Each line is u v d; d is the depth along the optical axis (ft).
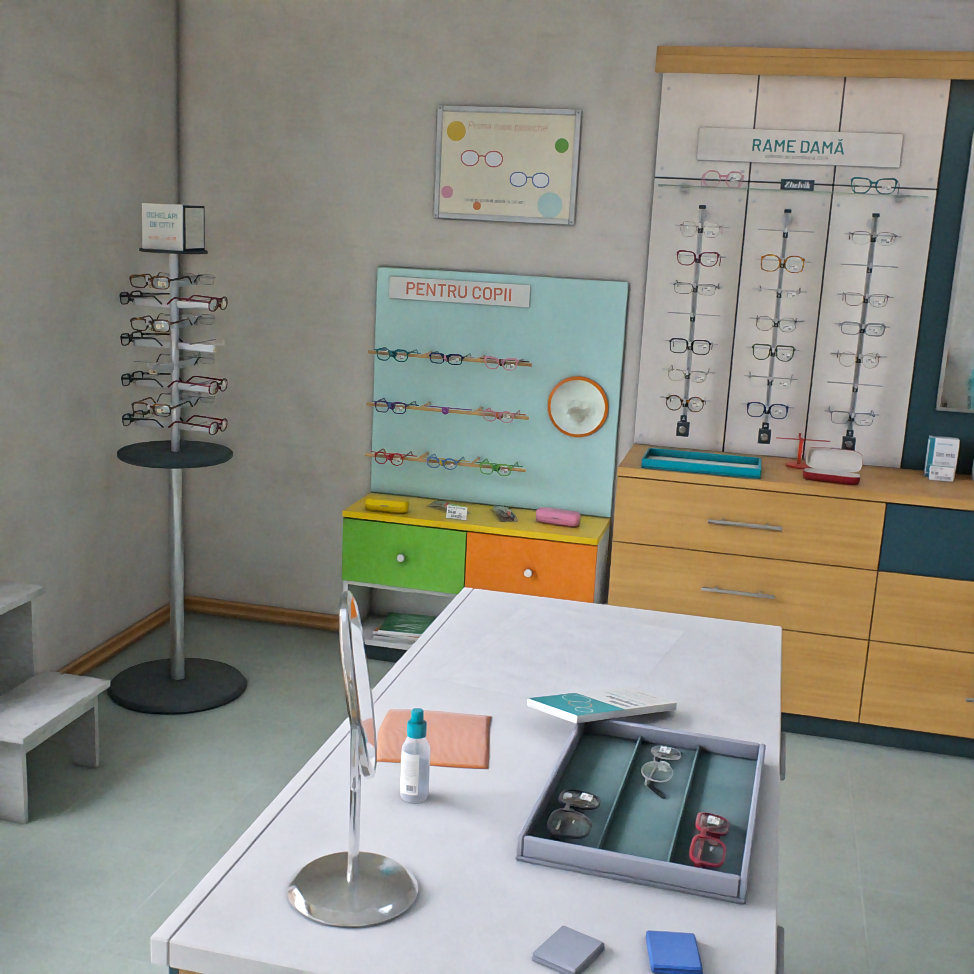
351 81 13.380
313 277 13.966
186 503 14.985
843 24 12.063
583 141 12.911
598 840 4.557
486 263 13.442
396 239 13.633
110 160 12.657
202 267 14.274
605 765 5.182
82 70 12.002
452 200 13.366
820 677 12.102
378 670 13.623
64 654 12.758
